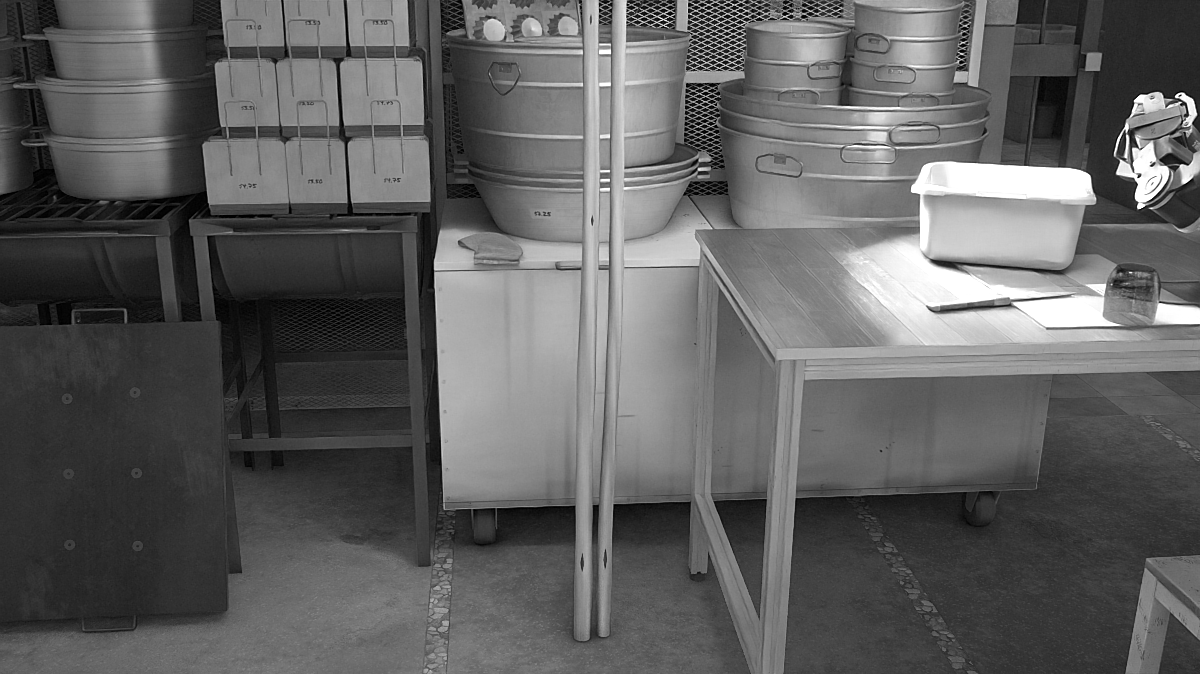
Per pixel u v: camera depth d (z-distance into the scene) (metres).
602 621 2.393
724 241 2.308
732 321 2.548
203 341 2.420
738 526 2.862
